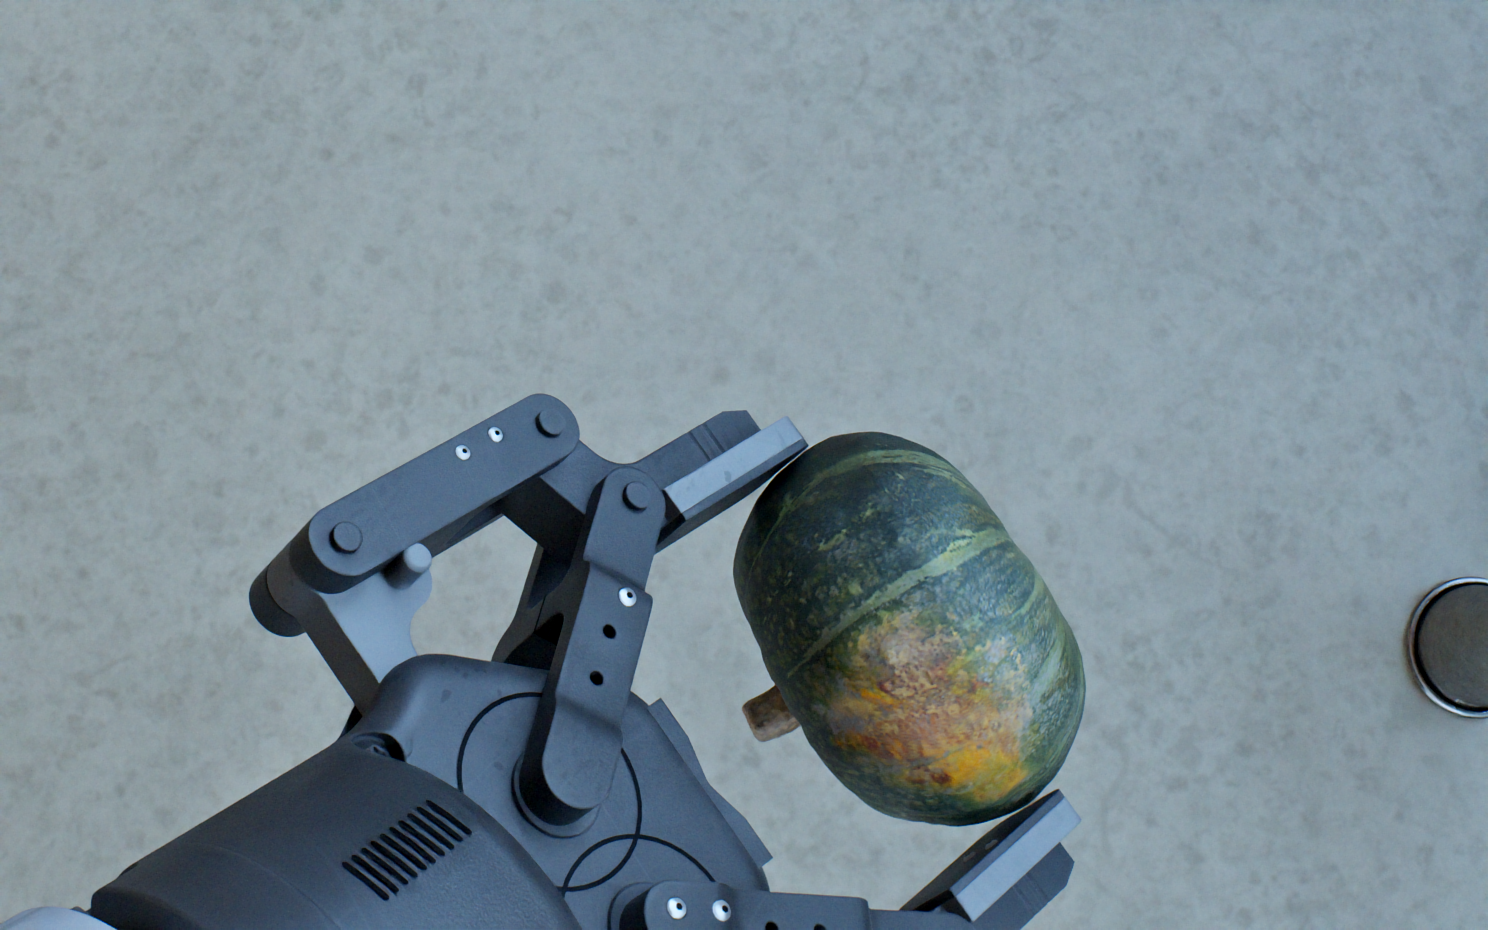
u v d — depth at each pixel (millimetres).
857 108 826
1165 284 801
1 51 841
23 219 818
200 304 806
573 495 403
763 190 816
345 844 318
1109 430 783
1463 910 723
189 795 747
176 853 321
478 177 820
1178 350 792
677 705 754
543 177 820
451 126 827
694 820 371
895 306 800
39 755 752
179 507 781
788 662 409
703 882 354
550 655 394
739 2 842
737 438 429
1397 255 802
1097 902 728
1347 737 744
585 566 386
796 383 792
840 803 741
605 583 383
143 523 779
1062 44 833
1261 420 783
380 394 793
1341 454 778
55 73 838
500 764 360
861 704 399
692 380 793
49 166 825
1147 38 833
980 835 737
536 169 821
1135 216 810
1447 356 789
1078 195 813
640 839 364
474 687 366
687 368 794
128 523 779
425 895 313
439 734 358
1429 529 768
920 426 785
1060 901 728
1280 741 744
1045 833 403
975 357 793
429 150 824
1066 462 780
